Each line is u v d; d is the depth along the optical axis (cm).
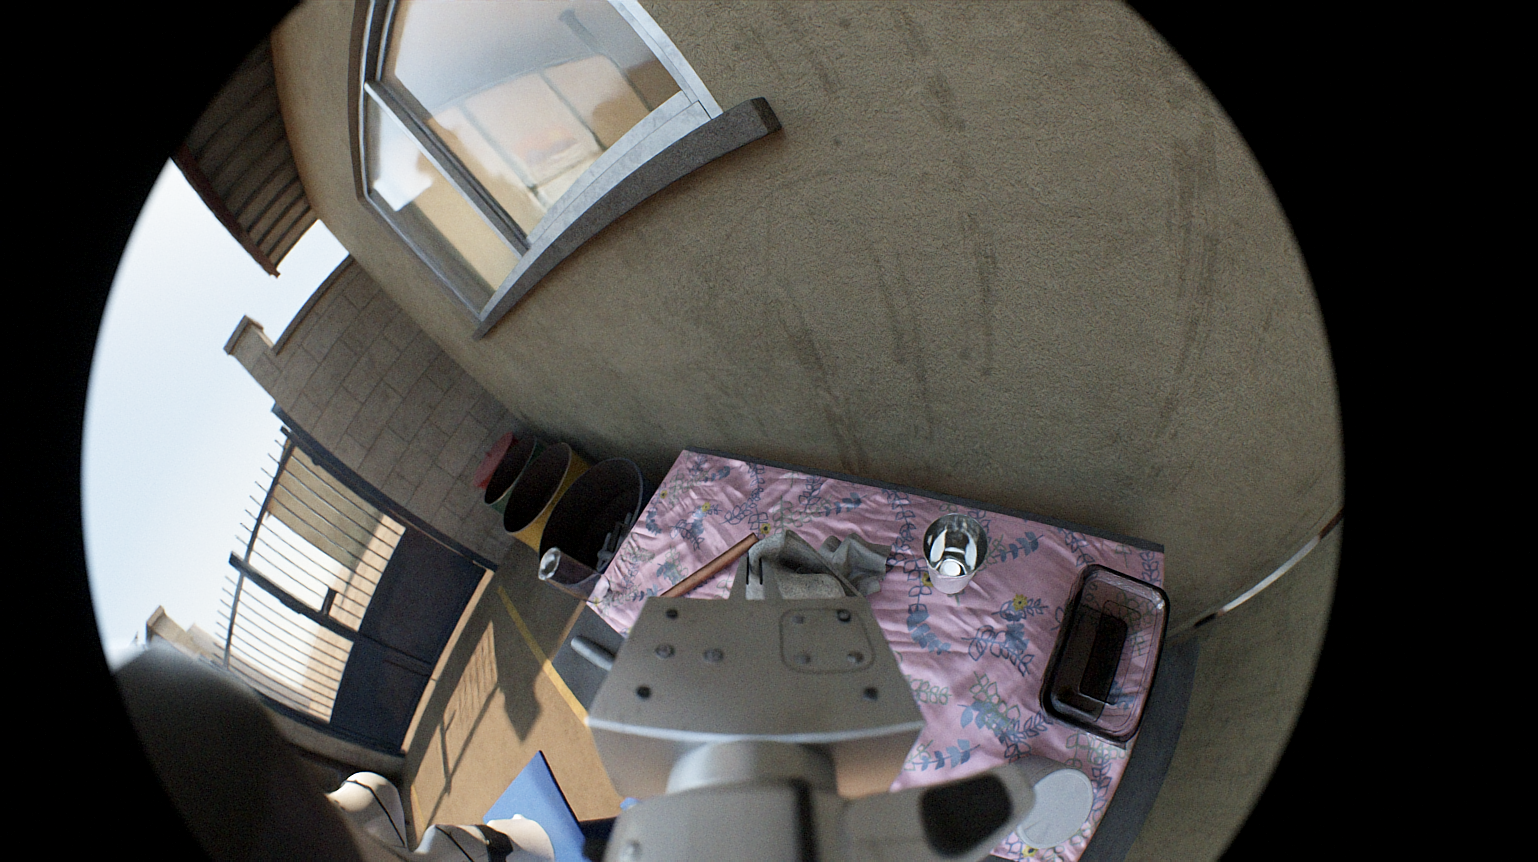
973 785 5.7
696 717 10.4
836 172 23.7
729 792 6.5
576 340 81.2
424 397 174.7
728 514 65.5
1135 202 7.4
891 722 9.2
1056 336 23.0
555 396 132.5
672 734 9.7
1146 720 28.0
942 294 28.8
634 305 58.2
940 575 32.3
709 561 61.6
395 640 174.7
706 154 24.9
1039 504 42.5
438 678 197.8
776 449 78.3
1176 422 15.9
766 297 43.0
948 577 31.3
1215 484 13.1
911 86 12.8
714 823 5.6
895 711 9.6
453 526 202.9
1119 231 10.6
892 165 20.3
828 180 24.9
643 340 67.1
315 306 103.3
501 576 222.3
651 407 94.1
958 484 52.3
